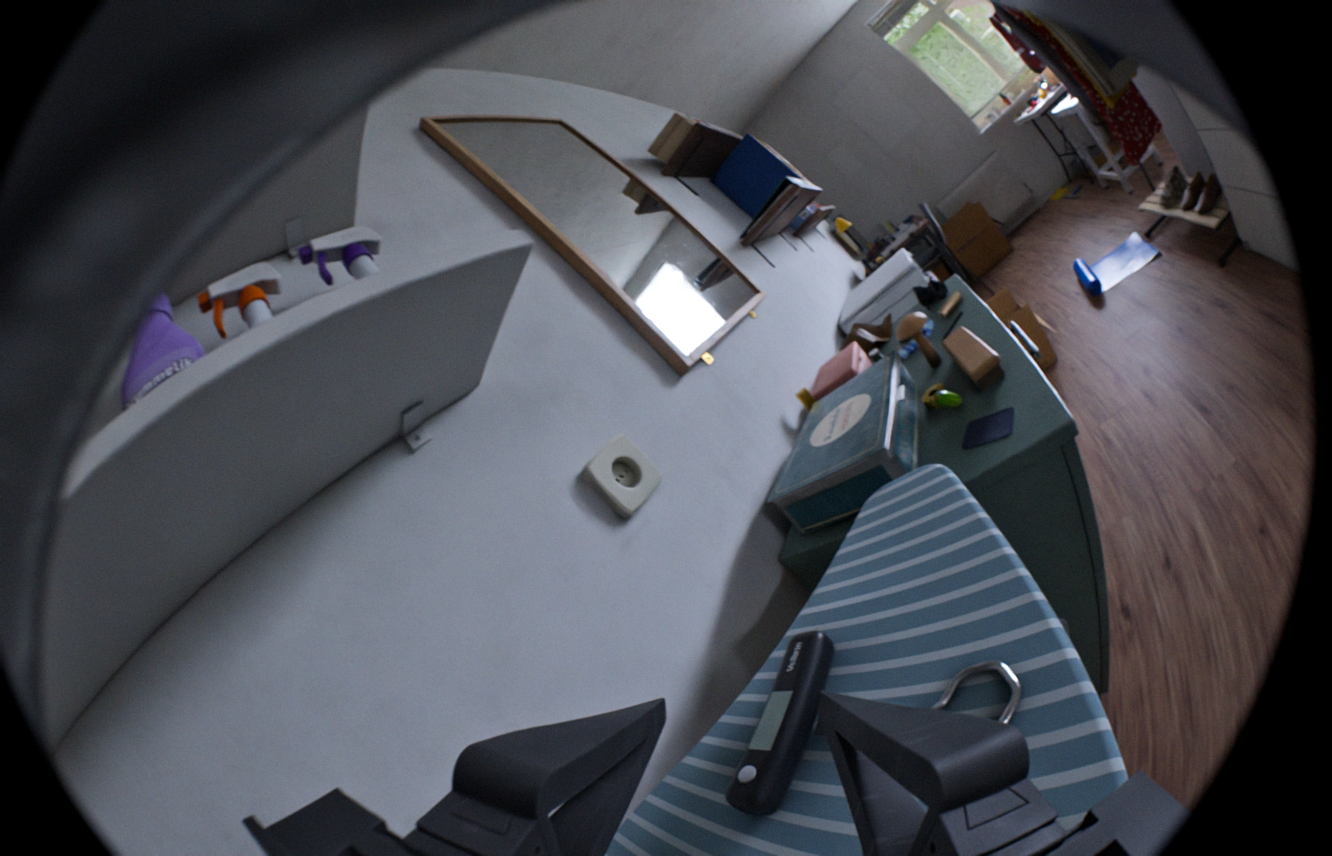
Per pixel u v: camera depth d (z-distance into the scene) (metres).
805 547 0.483
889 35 1.789
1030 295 1.440
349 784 0.164
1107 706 0.205
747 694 0.259
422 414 0.357
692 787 0.200
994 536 0.183
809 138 2.776
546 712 0.291
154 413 0.085
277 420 0.175
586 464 0.443
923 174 2.374
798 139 2.836
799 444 0.586
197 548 0.150
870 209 2.839
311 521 0.265
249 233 0.279
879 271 1.240
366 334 0.200
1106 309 0.792
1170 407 0.369
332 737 0.182
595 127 1.101
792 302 1.090
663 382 0.595
